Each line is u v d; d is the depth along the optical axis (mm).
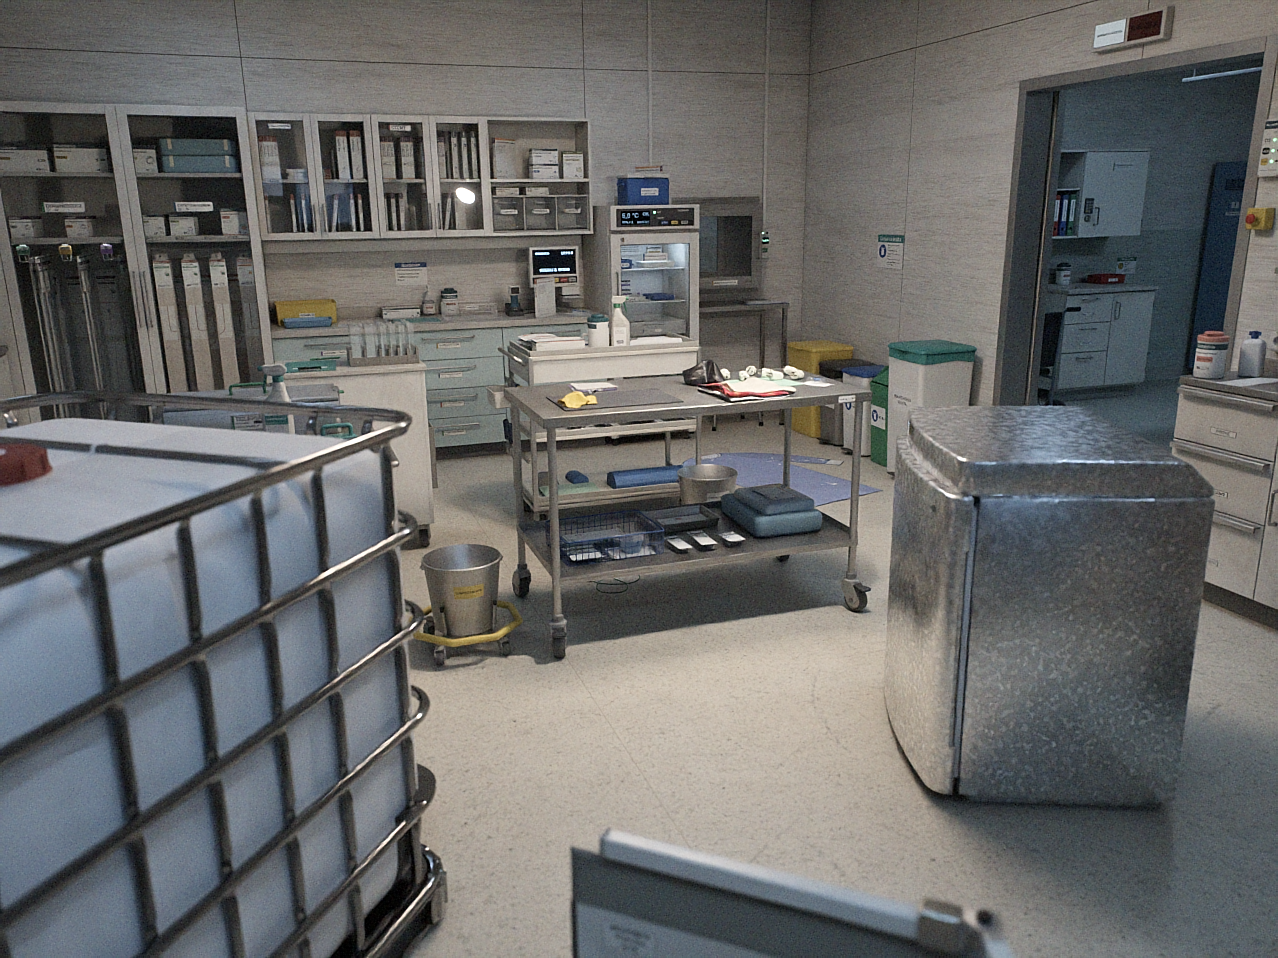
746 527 4147
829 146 7235
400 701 2161
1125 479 2529
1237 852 2587
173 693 1566
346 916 2056
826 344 7096
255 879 1782
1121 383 8319
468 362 6501
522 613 4134
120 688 1430
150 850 1549
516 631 3960
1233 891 2445
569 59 6834
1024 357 5740
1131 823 2706
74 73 5963
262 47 6236
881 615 4062
